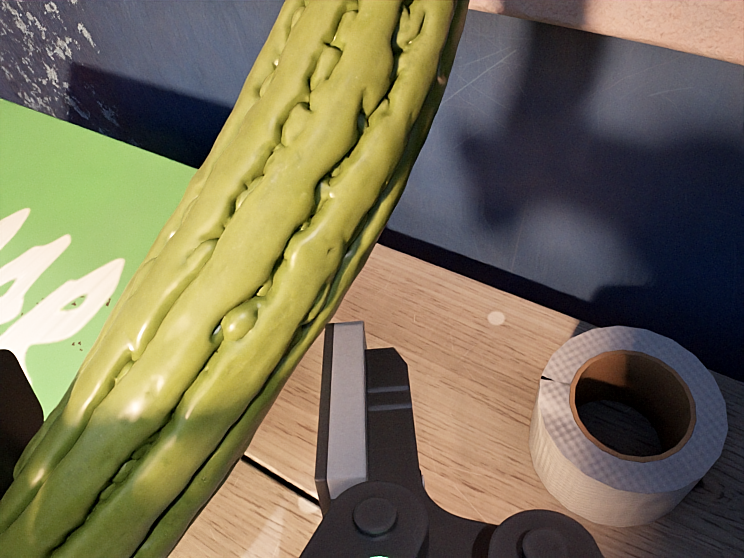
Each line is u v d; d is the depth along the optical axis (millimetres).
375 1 94
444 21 100
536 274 392
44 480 93
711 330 339
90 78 528
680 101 255
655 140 276
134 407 90
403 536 65
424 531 65
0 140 335
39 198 293
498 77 298
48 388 217
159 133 530
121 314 96
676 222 302
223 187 93
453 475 300
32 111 351
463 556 67
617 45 252
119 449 90
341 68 93
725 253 297
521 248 382
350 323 102
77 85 552
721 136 255
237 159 94
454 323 360
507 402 322
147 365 91
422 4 98
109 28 452
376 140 96
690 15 184
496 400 324
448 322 361
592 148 299
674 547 263
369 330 364
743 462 283
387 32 95
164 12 402
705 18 182
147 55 451
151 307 93
